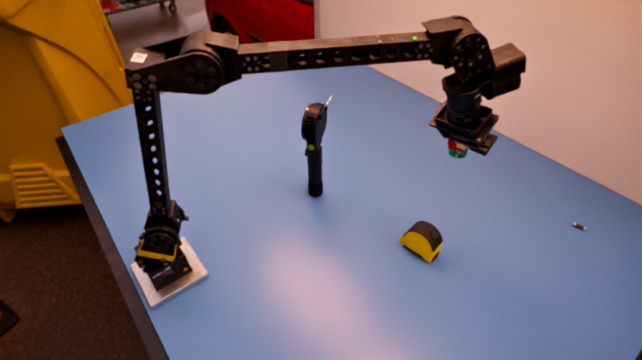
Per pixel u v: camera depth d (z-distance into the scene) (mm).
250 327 788
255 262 907
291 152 1214
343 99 1447
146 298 823
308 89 1508
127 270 898
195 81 515
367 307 816
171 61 491
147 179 658
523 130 1197
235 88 1525
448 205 1032
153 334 783
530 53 1074
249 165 1171
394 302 823
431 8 1266
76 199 1892
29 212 2138
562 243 931
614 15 882
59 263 1878
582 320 785
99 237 976
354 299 830
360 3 1517
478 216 1000
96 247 1947
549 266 883
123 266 909
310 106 875
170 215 735
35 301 1726
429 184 1094
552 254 907
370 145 1234
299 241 951
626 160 998
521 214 1003
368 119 1344
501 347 747
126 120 1369
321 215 1013
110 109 1869
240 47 534
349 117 1356
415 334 770
